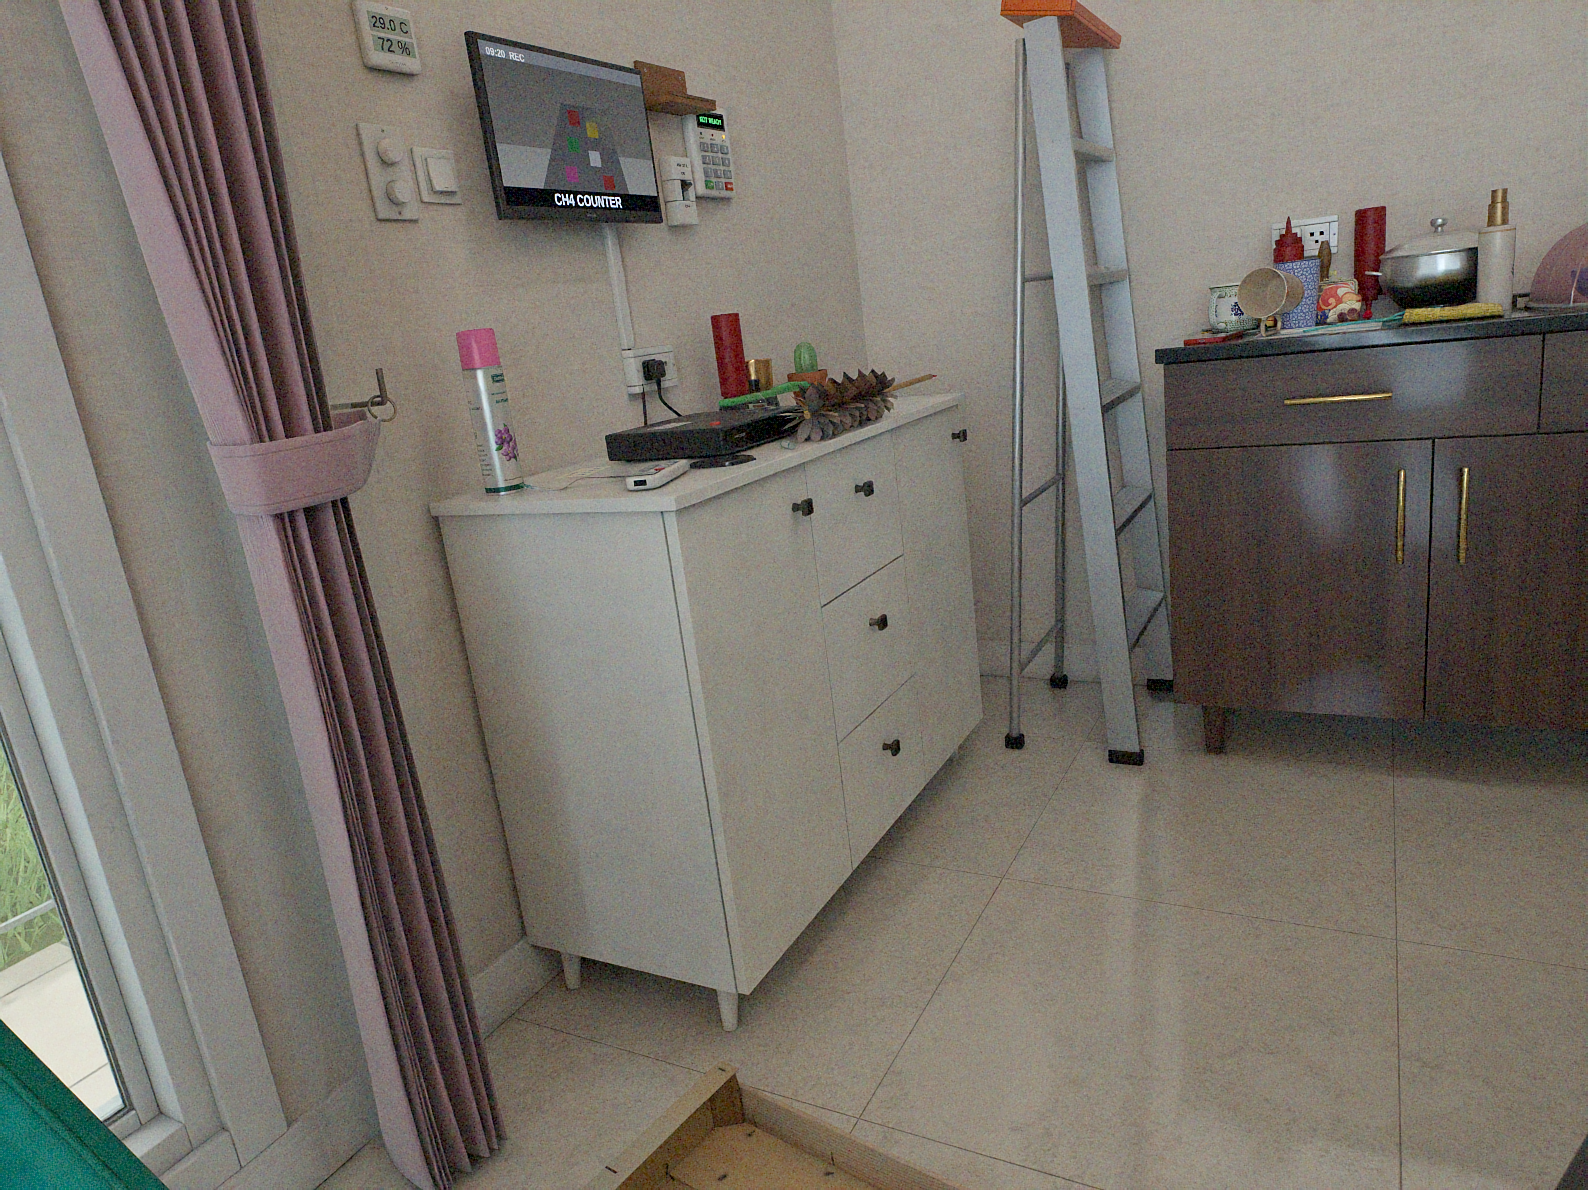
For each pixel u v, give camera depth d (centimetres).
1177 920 165.0
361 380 137.1
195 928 117.9
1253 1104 127.3
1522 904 158.5
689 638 132.0
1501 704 186.4
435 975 124.1
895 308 264.6
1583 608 176.5
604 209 169.7
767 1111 130.2
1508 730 213.8
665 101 184.4
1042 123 195.2
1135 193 231.1
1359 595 192.3
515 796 156.0
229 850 122.5
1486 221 203.2
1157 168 227.6
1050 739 236.2
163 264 97.6
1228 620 204.6
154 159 93.1
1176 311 233.9
